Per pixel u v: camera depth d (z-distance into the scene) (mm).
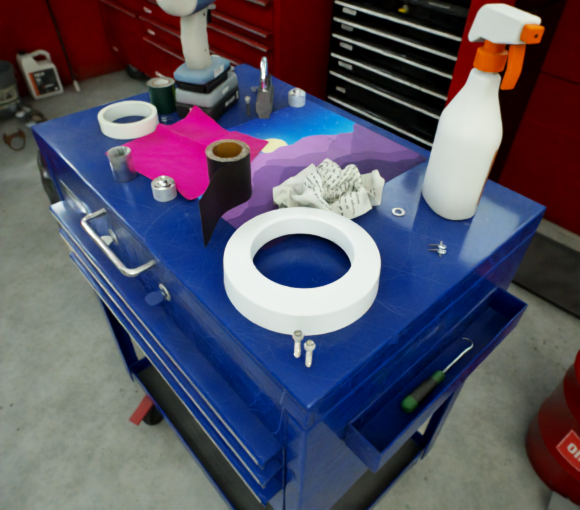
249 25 1927
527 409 1445
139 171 690
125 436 1355
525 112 2014
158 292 611
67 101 2996
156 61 2728
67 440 1342
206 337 559
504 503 1239
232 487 1093
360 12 1739
